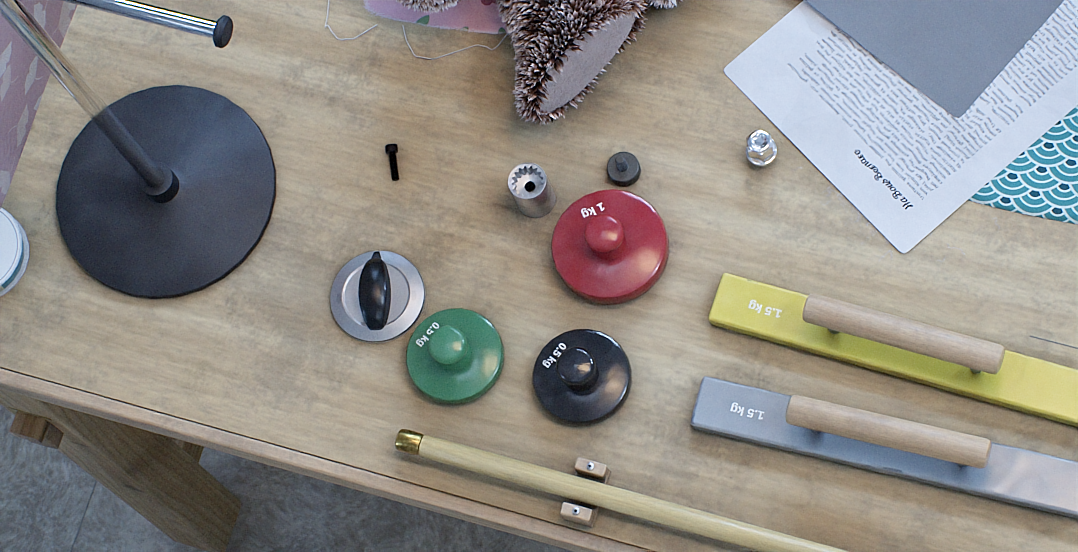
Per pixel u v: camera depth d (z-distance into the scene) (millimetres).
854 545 2307
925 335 2277
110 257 2459
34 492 3273
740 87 2427
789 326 2348
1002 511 2297
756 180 2403
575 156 2432
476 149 2447
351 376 2408
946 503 2306
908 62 2410
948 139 2387
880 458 2307
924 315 2350
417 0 2403
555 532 2346
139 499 3004
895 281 2362
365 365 2409
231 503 3197
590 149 2432
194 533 3119
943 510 2304
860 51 2420
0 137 2390
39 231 2485
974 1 2415
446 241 2428
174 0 2526
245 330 2433
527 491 2359
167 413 2423
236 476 3243
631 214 2387
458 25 2480
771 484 2331
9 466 3286
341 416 2400
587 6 2372
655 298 2388
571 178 2427
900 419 2267
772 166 2404
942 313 2349
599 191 2398
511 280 2410
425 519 3198
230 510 3199
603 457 2357
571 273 2381
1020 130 2380
